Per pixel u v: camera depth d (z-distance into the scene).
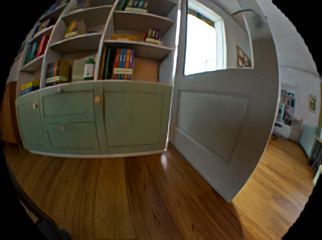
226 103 0.445
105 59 0.508
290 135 1.336
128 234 0.217
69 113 0.448
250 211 0.261
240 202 0.353
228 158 0.435
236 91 0.377
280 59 1.072
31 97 0.223
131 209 0.352
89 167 0.551
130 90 0.566
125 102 0.586
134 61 0.762
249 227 0.164
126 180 0.535
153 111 0.677
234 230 0.192
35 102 0.262
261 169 0.597
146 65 0.815
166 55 0.699
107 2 0.314
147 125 0.693
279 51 0.820
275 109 0.204
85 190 0.366
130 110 0.614
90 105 0.494
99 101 0.489
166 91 0.656
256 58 0.231
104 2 0.297
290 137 1.272
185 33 0.699
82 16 0.247
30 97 0.215
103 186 0.443
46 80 0.307
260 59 0.215
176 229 0.268
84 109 0.490
